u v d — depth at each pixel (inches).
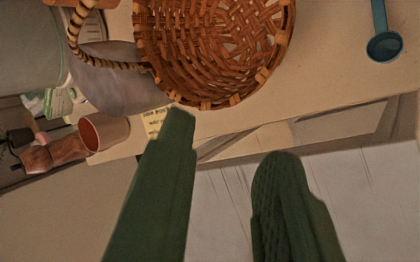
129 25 18.60
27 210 59.21
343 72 11.26
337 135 37.07
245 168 14.50
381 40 10.06
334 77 11.53
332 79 11.61
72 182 67.15
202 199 17.58
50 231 61.66
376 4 9.46
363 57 10.65
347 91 11.39
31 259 58.15
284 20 8.45
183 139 3.40
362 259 11.98
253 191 4.70
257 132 56.81
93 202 70.05
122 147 24.38
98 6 17.76
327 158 11.50
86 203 68.69
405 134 10.13
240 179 14.97
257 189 4.59
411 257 10.68
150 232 2.24
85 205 68.41
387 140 10.20
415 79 9.87
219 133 16.61
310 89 12.33
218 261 18.65
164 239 2.29
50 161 21.14
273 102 13.69
